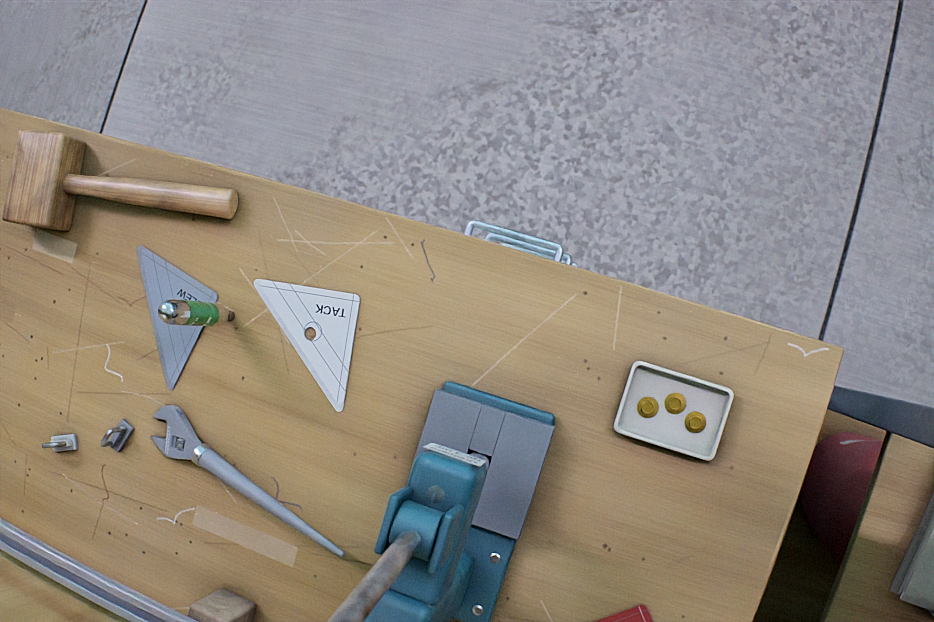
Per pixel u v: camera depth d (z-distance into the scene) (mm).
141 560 939
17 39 2017
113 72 1945
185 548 928
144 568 938
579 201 1717
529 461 827
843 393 1058
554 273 859
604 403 844
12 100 2009
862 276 1603
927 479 906
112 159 964
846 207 1613
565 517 848
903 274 1586
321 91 1834
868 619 912
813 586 1486
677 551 825
